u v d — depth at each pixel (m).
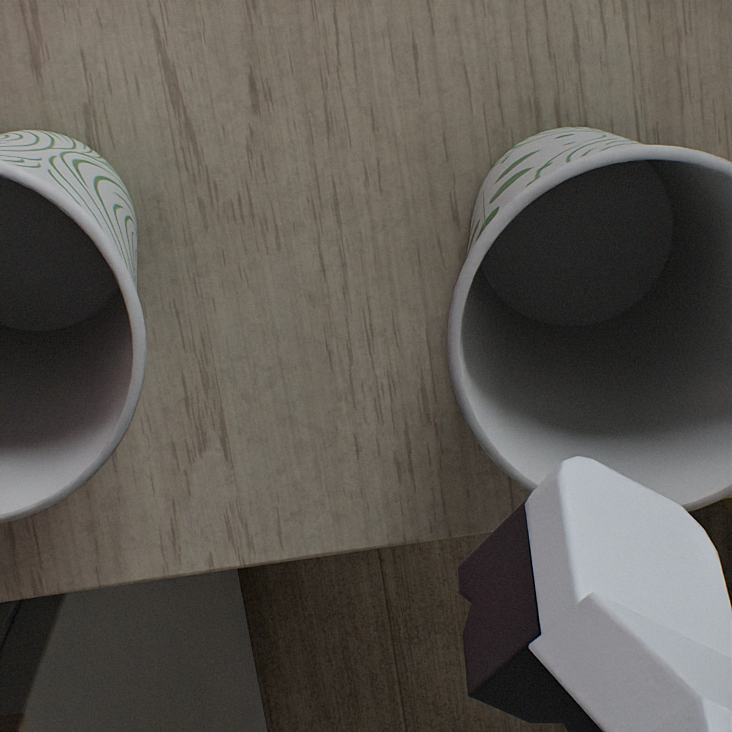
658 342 0.428
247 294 0.456
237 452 0.470
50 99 0.440
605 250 0.449
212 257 0.453
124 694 0.726
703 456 0.373
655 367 0.418
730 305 0.403
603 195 0.445
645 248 0.449
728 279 0.405
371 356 0.463
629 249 0.449
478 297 0.422
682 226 0.439
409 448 0.471
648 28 0.438
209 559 0.479
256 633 1.289
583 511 0.139
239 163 0.446
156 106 0.441
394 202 0.450
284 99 0.441
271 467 0.472
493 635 0.139
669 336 0.426
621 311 0.454
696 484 0.364
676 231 0.444
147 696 0.780
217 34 0.436
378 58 0.438
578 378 0.423
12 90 0.439
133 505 0.474
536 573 0.137
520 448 0.368
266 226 0.451
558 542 0.136
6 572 0.479
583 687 0.124
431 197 0.450
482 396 0.369
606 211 0.446
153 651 0.813
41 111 0.440
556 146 0.397
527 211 0.445
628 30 0.438
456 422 0.469
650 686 0.116
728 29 0.438
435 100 0.442
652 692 0.116
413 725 1.316
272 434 0.469
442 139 0.445
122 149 0.444
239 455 0.470
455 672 1.303
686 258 0.436
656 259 0.450
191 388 0.464
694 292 0.426
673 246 0.447
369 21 0.436
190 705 0.901
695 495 0.361
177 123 0.442
